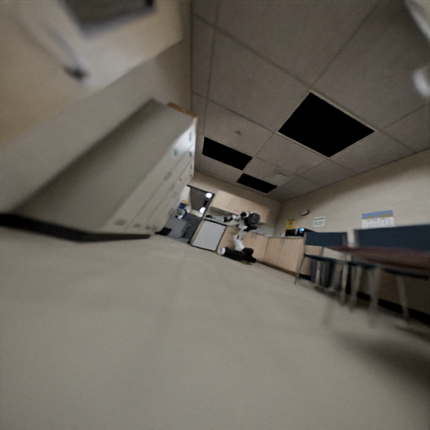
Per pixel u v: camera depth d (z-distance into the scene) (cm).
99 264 49.5
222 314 37.2
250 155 246.7
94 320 23.7
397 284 129.0
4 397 12.4
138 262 64.5
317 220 254.6
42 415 11.9
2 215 64.9
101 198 80.9
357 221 189.6
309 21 96.8
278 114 164.7
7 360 15.1
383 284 137.2
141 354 19.8
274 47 113.1
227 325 32.7
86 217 75.9
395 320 85.2
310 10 92.6
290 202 371.0
